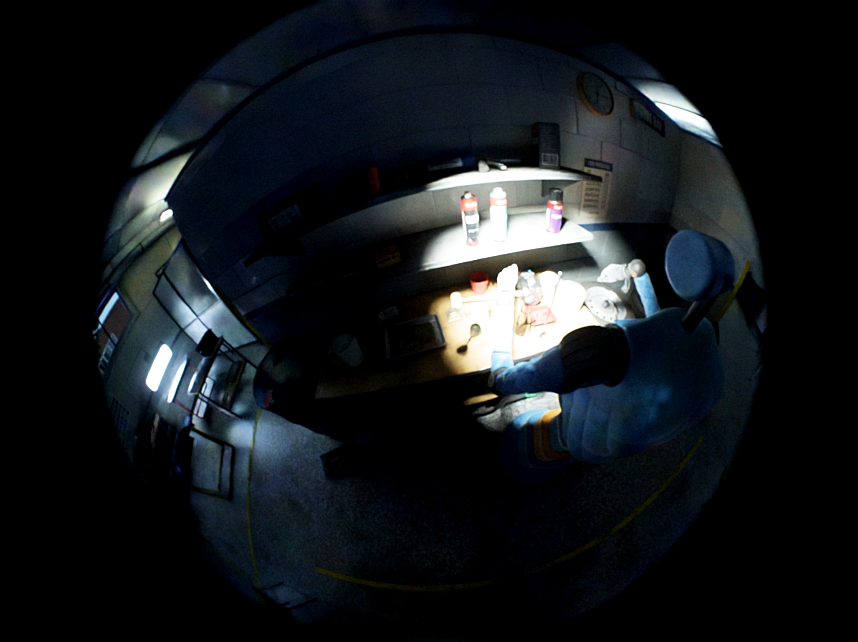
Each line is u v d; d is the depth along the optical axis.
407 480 1.187
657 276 1.295
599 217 0.941
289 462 1.326
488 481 1.081
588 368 0.244
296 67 0.216
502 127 0.596
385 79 0.395
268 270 0.925
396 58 0.317
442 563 0.660
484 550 0.695
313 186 0.510
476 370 0.816
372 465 1.300
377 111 0.506
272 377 1.016
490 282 1.180
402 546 0.793
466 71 0.386
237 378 1.894
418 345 0.962
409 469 1.248
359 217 0.849
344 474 1.225
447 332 0.986
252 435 1.537
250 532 0.619
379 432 1.499
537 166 0.609
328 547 0.739
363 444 1.437
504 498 0.962
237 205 0.604
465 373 0.819
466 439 1.343
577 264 1.226
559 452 0.672
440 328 0.968
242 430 1.583
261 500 0.971
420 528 0.898
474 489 1.061
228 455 1.300
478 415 1.457
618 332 0.252
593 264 1.240
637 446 0.172
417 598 0.402
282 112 0.377
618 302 1.036
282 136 0.465
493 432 1.334
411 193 0.520
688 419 0.103
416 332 1.022
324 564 0.592
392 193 0.511
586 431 0.309
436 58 0.332
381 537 0.852
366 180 0.508
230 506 0.778
